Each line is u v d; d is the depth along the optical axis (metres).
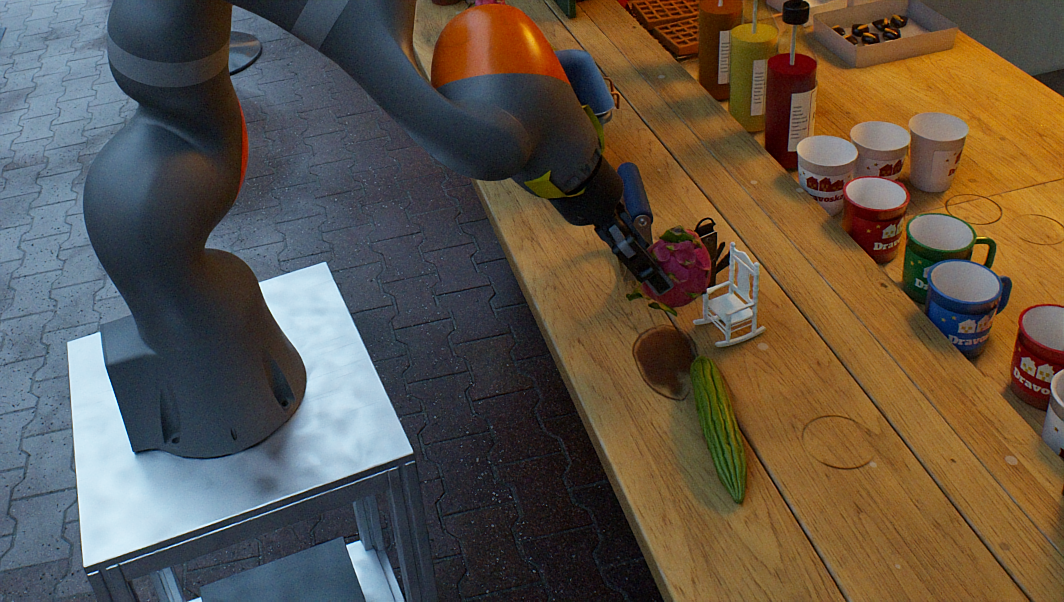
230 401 1.327
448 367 2.548
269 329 1.373
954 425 1.039
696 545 0.970
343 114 3.762
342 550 1.838
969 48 1.786
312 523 2.201
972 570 0.898
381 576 1.894
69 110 4.129
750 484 1.020
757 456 1.054
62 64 4.546
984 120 1.589
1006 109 1.606
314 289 1.613
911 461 1.011
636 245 1.039
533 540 2.085
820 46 1.871
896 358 1.133
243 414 1.336
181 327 1.273
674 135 1.594
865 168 1.436
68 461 2.462
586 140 1.021
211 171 1.222
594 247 1.382
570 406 2.381
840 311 1.210
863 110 1.667
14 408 2.652
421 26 2.086
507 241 1.421
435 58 1.020
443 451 2.320
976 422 1.038
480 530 2.124
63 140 3.910
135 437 1.360
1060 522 0.925
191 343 1.290
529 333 2.612
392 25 0.960
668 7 2.011
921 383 1.095
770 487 1.013
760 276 1.285
